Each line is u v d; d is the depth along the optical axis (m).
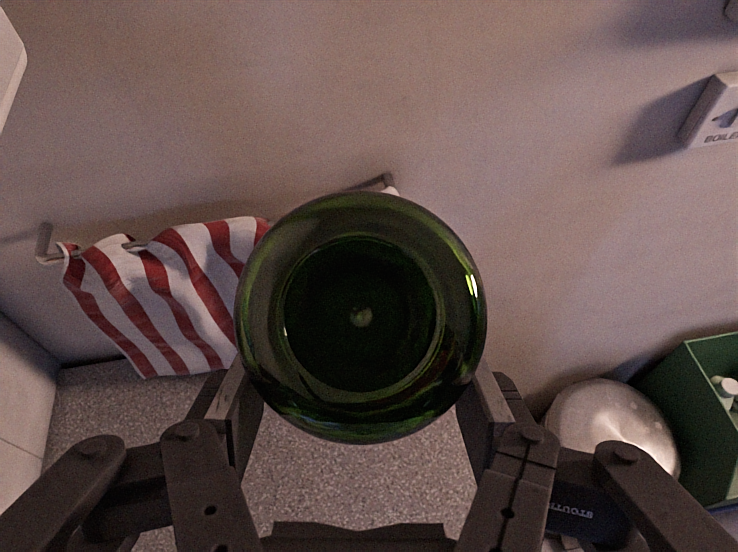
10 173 0.481
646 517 0.090
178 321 0.608
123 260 0.513
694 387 1.090
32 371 0.694
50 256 0.511
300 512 0.639
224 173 0.528
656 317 1.034
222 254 0.543
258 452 0.684
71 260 0.512
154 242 0.510
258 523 0.633
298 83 0.458
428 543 0.085
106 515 0.105
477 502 0.086
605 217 0.713
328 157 0.535
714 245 0.833
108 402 0.731
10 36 0.245
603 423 1.105
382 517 0.633
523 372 1.157
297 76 0.452
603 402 1.137
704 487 1.106
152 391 0.739
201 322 0.600
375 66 0.457
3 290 0.617
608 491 0.101
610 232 0.747
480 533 0.080
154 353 0.670
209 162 0.513
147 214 0.556
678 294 0.963
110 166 0.496
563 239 0.740
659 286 0.921
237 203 0.567
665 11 0.462
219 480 0.091
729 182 0.696
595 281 0.862
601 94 0.529
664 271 0.877
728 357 1.239
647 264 0.846
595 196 0.670
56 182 0.500
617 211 0.706
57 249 0.576
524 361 1.103
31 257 0.579
